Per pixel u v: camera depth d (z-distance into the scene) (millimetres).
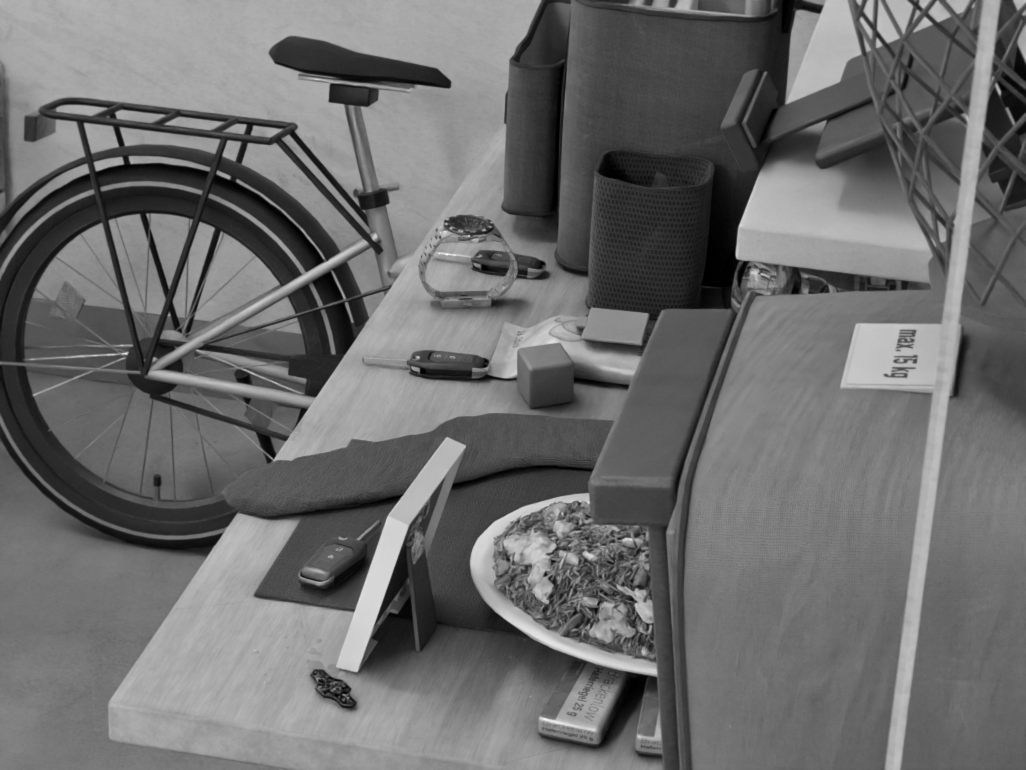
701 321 1301
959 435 1131
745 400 1185
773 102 1532
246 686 1627
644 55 2158
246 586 1740
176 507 3403
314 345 3308
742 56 2146
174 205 3296
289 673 1644
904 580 1090
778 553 1101
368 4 3545
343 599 1726
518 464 1903
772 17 2143
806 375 1191
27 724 3033
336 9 3558
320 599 1725
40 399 3813
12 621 3241
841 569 1095
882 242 1377
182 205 3294
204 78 3641
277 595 1727
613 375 2044
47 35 3666
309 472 1873
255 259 3739
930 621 1088
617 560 1691
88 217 3322
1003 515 1087
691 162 2182
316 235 3262
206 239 3743
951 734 1099
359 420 1975
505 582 1702
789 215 1406
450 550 1793
